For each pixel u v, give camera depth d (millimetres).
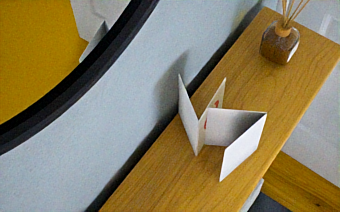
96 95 746
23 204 726
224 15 1049
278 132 1023
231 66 1102
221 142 996
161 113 1031
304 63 1105
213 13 987
